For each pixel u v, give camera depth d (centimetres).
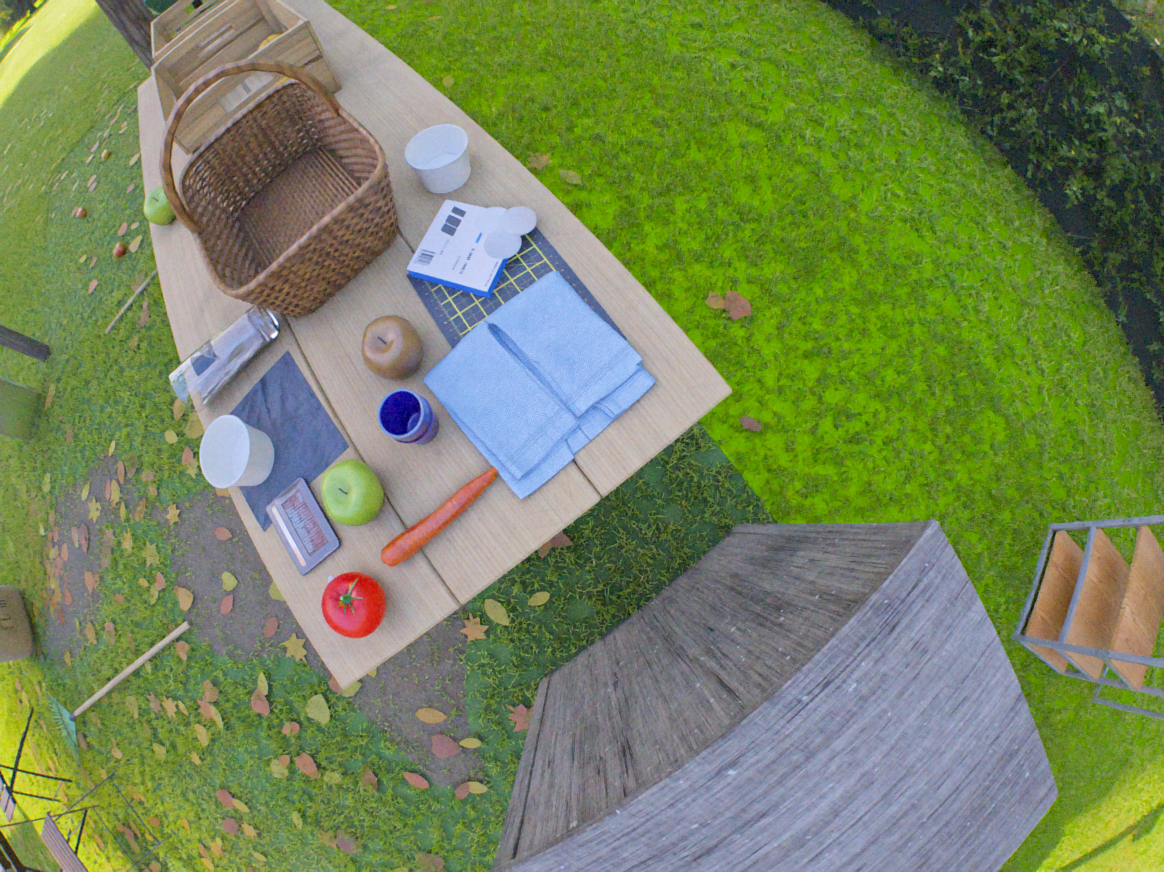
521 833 45.8
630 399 51.4
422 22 166.0
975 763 37.9
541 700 97.1
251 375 52.8
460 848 103.7
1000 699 39.7
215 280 40.4
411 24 166.7
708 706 50.6
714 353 130.3
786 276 136.7
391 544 46.4
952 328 133.5
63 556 117.4
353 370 52.8
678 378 52.5
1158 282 101.6
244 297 42.1
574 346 52.0
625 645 97.5
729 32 163.8
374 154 45.9
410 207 57.2
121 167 158.7
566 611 119.3
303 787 106.1
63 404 131.2
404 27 164.6
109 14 76.4
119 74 188.2
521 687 115.1
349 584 43.4
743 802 39.0
